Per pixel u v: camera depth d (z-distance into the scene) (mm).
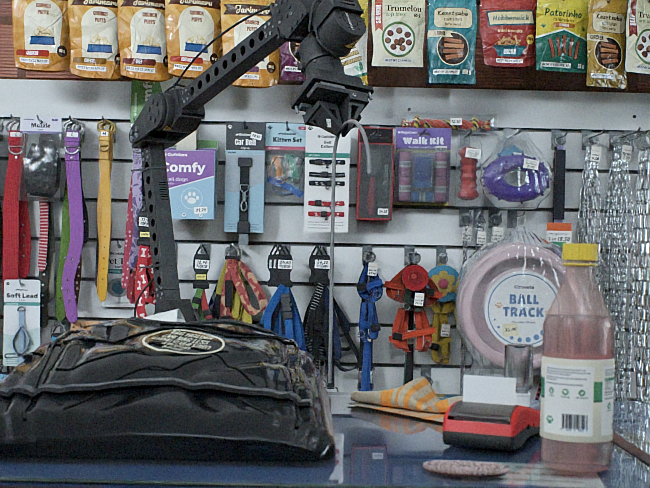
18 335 2584
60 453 1017
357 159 2647
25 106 2673
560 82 2722
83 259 2673
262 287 2676
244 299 2611
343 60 2500
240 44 1730
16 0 2494
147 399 1055
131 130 1957
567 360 998
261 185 2601
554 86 2722
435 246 2692
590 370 993
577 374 994
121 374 1100
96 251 2639
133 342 1204
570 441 996
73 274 2594
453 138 2678
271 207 2676
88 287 2673
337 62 1559
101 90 2674
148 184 1958
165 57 2512
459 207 2685
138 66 2492
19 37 2495
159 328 1229
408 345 2590
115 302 2659
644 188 2531
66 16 2518
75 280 2640
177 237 2675
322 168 2598
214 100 2675
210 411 1053
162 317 1395
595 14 2504
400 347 2555
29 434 1023
